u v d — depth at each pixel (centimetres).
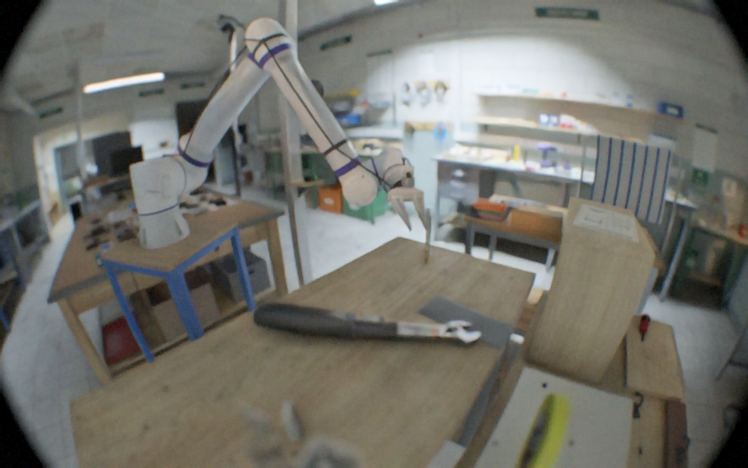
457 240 313.3
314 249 298.6
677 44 123.9
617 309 41.0
